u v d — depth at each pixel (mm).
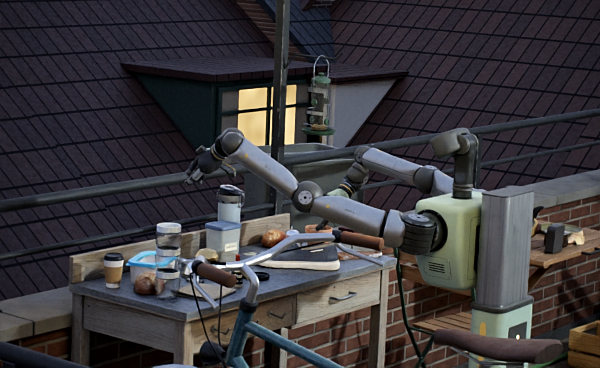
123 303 4839
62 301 5139
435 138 4746
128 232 5446
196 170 4916
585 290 8008
